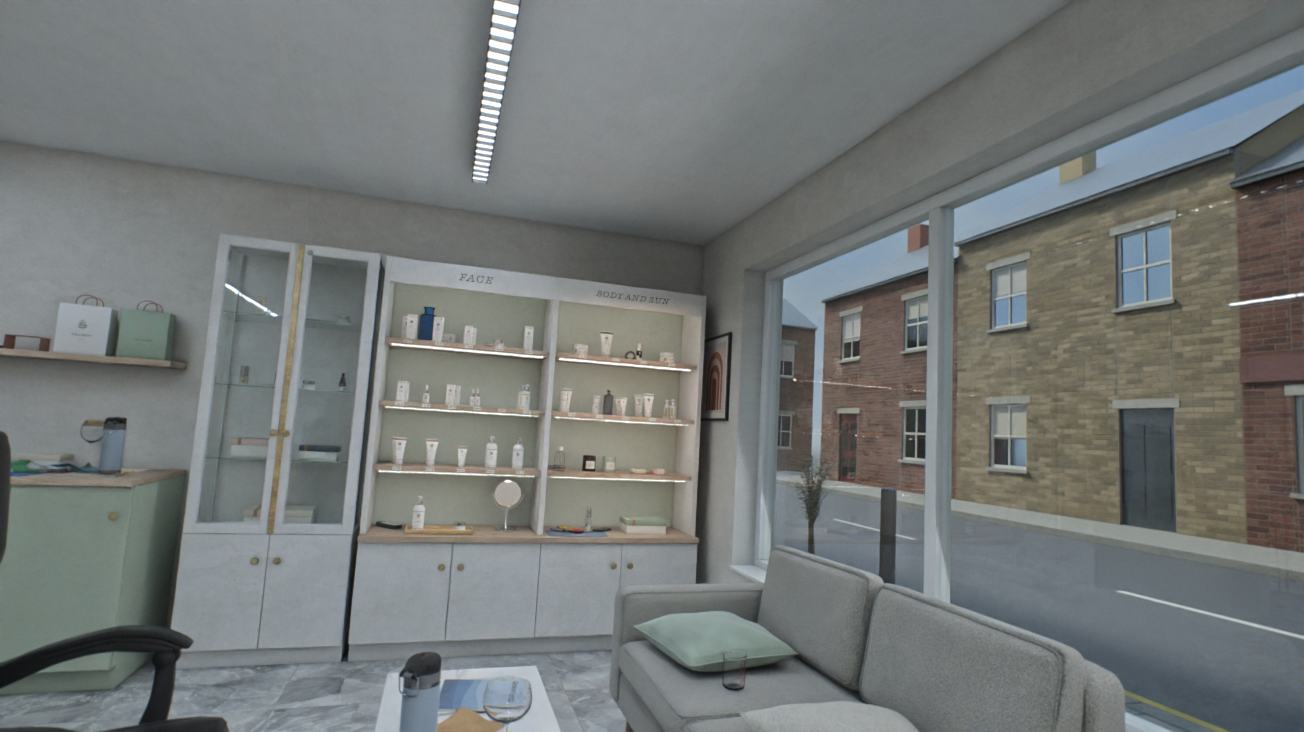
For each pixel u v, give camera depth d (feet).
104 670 8.932
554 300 11.833
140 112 9.134
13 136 10.234
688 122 8.510
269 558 10.073
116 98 8.754
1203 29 4.752
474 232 12.603
